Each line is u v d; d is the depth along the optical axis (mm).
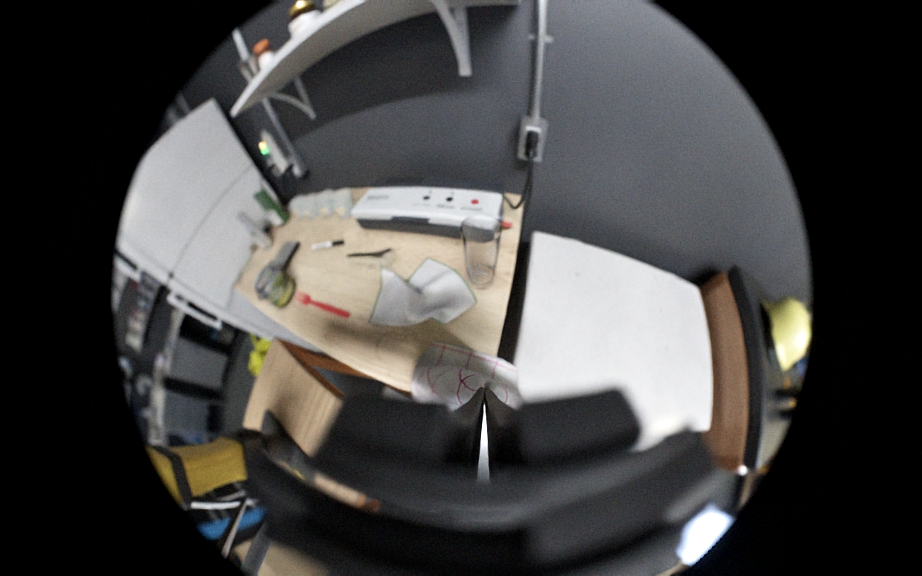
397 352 349
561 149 364
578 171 398
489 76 248
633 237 491
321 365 493
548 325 399
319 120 369
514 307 645
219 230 396
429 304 385
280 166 507
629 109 192
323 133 419
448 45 187
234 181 387
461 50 187
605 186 398
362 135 436
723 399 184
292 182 614
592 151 332
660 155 236
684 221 328
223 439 90
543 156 400
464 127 386
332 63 196
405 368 334
